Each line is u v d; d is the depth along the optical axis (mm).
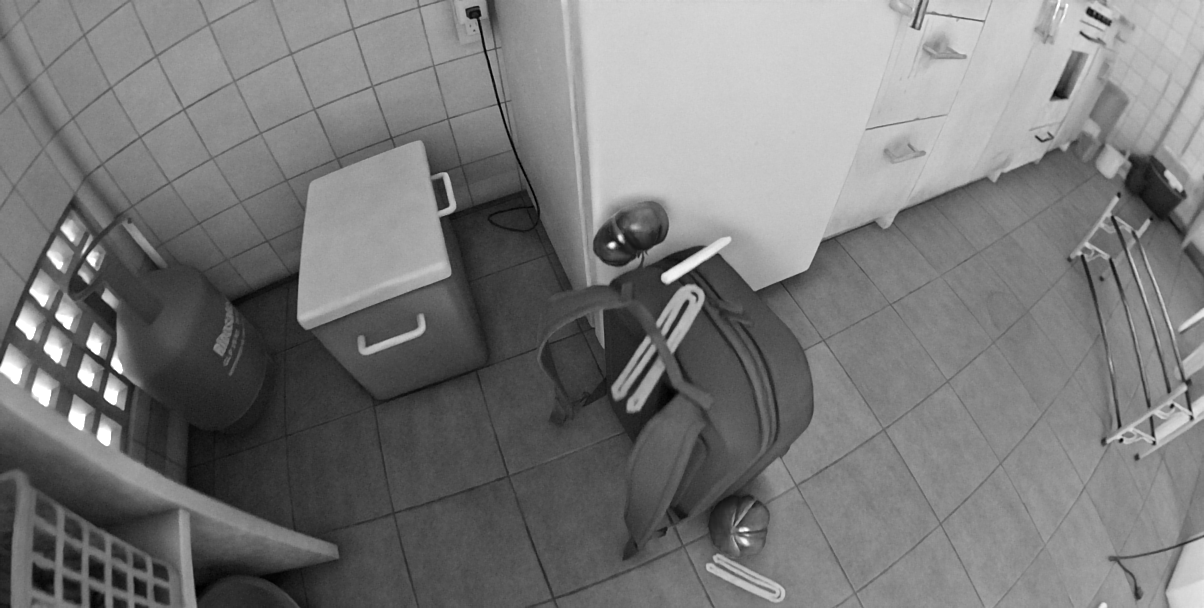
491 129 1120
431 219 781
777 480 803
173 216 839
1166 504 535
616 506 794
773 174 721
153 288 621
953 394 870
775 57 532
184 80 642
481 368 975
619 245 595
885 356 945
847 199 943
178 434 818
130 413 677
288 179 957
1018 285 1047
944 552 665
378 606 671
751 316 500
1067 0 638
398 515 782
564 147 673
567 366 973
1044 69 855
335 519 769
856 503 757
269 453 847
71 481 255
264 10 643
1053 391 832
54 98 440
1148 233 1205
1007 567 610
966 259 1114
